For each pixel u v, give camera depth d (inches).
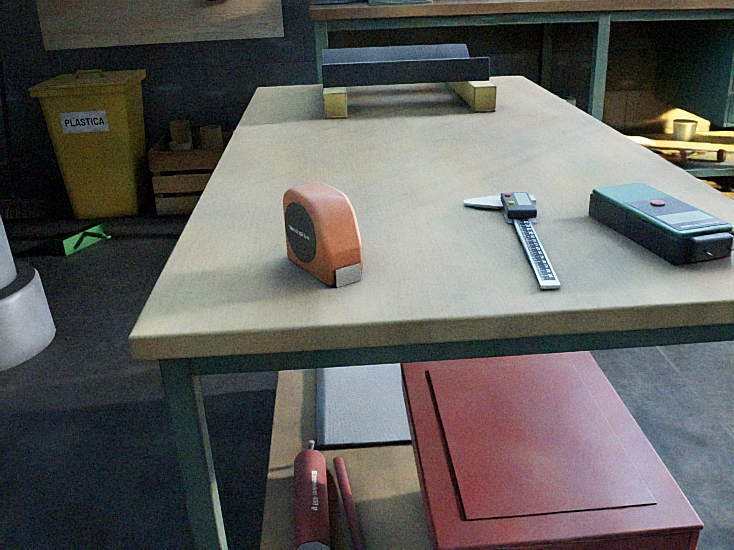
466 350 22.33
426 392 40.78
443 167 36.18
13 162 125.65
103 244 114.41
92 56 129.47
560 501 32.06
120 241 115.38
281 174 36.07
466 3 99.92
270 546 42.24
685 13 102.96
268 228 28.82
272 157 39.29
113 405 71.89
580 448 35.47
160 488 60.11
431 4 100.08
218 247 27.09
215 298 22.96
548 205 30.22
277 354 21.97
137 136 126.50
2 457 64.46
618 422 37.43
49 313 85.84
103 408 71.44
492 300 22.12
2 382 76.54
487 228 27.93
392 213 29.95
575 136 41.41
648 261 24.44
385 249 26.29
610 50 134.84
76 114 117.46
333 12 99.21
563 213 29.23
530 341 22.34
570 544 30.33
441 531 30.78
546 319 21.38
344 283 23.46
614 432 36.66
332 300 22.52
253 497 58.79
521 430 37.04
